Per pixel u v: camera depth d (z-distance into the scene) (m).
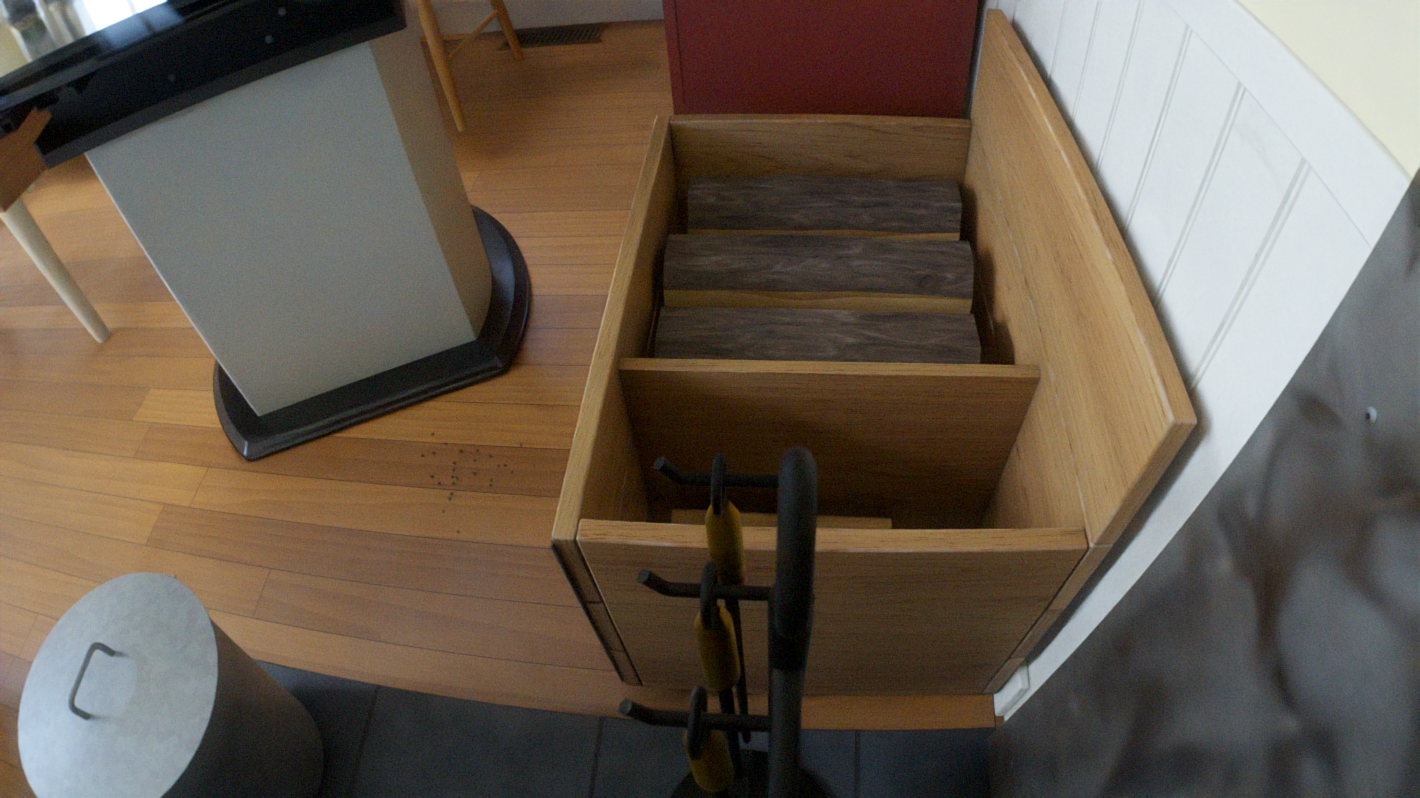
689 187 0.947
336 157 0.921
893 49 1.008
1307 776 0.246
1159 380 0.434
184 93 0.744
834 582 0.590
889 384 0.695
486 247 1.403
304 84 0.834
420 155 1.001
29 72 0.522
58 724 0.530
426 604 0.953
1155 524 0.491
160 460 1.132
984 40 0.842
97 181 1.871
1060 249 0.618
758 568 0.579
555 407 1.172
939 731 0.799
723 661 0.352
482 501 1.061
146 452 1.145
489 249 1.398
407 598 0.959
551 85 1.897
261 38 0.798
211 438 1.161
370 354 1.168
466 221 1.193
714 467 0.339
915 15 0.965
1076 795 0.500
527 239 1.458
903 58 1.017
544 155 1.662
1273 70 0.325
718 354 0.769
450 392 1.204
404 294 1.119
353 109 0.887
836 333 0.765
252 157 0.865
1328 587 0.256
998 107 0.800
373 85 0.877
